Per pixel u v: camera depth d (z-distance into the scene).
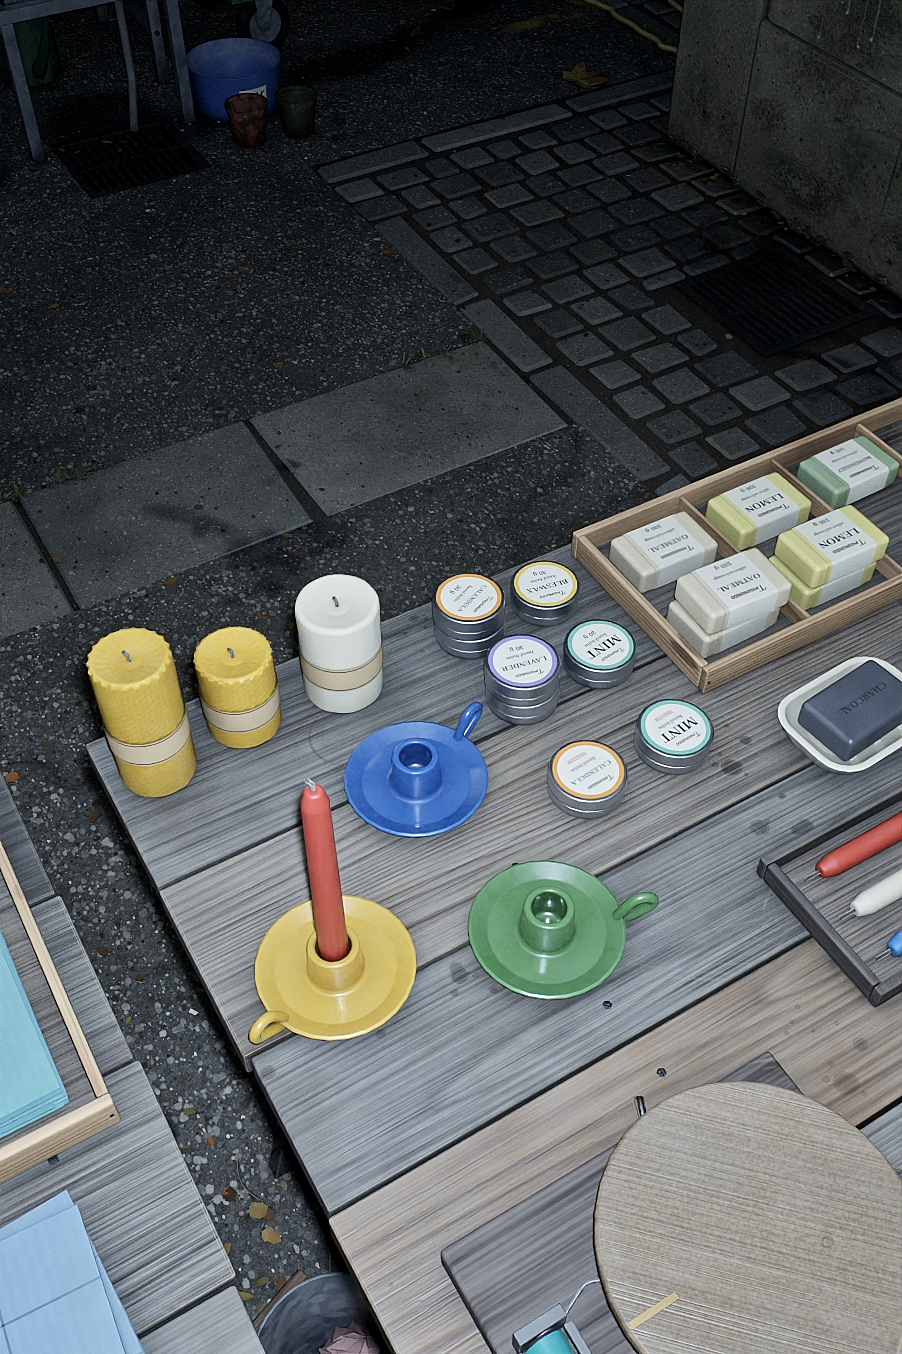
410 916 0.949
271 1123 1.621
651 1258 0.729
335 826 1.002
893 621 1.149
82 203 3.122
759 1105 0.788
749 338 2.755
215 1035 1.699
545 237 3.026
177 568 2.285
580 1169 0.808
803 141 2.915
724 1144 0.772
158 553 2.310
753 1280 0.721
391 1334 0.762
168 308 2.824
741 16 2.955
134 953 1.779
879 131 2.715
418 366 2.688
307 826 0.769
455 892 0.963
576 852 0.986
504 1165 0.828
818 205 2.949
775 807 1.014
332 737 1.060
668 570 1.153
